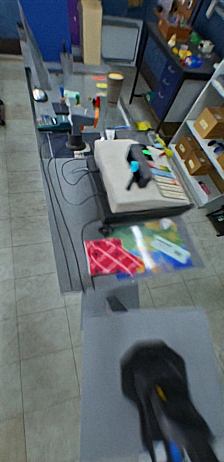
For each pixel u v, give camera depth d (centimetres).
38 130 74.4
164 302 137.8
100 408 39.2
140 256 56.0
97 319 46.6
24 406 102.2
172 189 49.6
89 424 37.9
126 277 52.6
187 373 44.3
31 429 98.6
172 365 42.5
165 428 27.6
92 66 101.2
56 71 95.8
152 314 49.0
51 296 128.5
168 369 38.4
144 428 38.2
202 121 155.5
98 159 50.9
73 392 107.7
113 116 227.1
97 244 54.9
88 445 36.5
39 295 127.6
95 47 93.9
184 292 143.3
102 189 52.9
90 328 45.5
